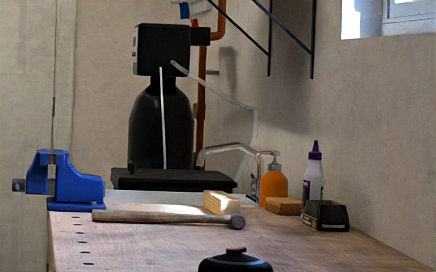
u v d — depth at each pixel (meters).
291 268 2.012
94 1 5.710
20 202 5.693
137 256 2.086
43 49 5.701
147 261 2.036
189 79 5.437
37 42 5.701
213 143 4.650
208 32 4.198
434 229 2.076
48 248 5.682
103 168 5.695
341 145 2.728
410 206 2.214
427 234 2.112
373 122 2.478
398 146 2.302
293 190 3.208
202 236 2.362
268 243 2.295
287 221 2.641
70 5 5.696
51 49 5.702
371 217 2.465
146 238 2.308
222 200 2.681
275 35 3.528
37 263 5.680
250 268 1.232
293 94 3.254
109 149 5.697
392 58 2.363
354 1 2.767
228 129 4.309
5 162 5.690
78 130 5.696
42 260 5.680
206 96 4.886
